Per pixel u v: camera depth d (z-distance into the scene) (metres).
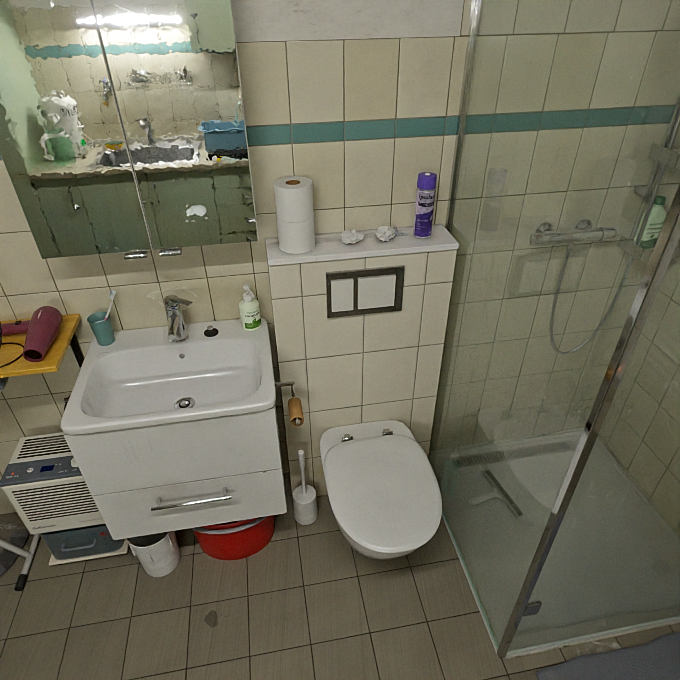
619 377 0.937
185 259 1.594
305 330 1.650
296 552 1.952
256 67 1.321
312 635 1.705
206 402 1.606
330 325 1.656
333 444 1.856
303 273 1.527
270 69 1.329
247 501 1.638
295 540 1.993
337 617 1.752
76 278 1.566
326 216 1.594
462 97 1.440
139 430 1.382
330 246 1.541
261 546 1.946
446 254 1.578
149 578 1.872
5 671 1.623
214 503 1.615
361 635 1.704
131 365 1.634
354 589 1.832
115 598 1.812
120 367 1.624
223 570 1.894
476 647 1.670
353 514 1.558
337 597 1.809
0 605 1.795
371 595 1.814
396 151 1.514
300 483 2.093
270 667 1.627
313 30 1.301
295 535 2.011
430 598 1.803
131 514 1.575
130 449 1.417
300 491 2.009
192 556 1.941
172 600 1.805
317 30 1.303
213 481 1.554
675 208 0.752
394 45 1.348
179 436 1.421
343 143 1.473
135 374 1.650
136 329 1.698
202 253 1.594
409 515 1.552
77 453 1.391
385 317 1.677
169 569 1.874
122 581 1.863
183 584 1.852
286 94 1.371
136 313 1.673
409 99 1.435
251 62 1.312
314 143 1.459
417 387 1.891
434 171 1.571
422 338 1.758
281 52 1.311
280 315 1.599
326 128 1.440
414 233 1.586
